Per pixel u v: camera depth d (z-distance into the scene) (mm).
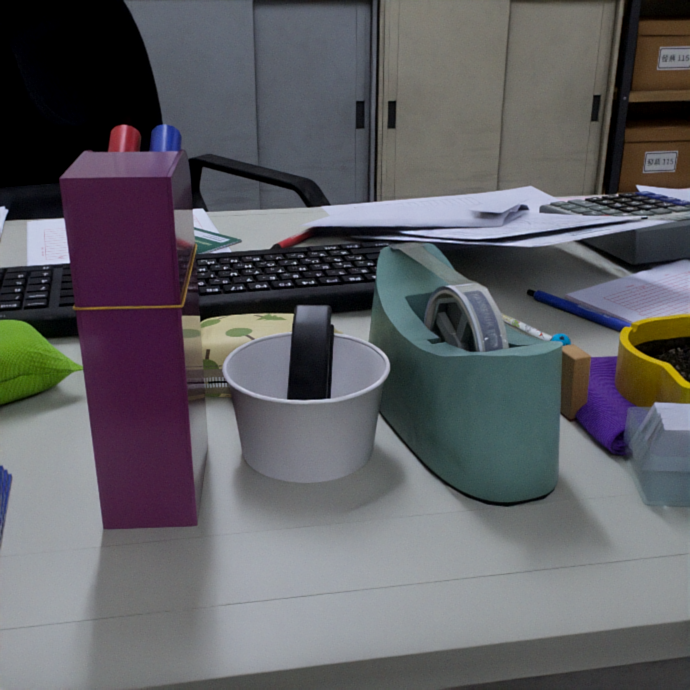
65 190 443
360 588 477
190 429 502
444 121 3350
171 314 473
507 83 3352
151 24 3046
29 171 1532
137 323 474
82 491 560
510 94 3371
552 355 519
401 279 655
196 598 469
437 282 661
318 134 3309
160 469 510
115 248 457
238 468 585
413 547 509
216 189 3306
